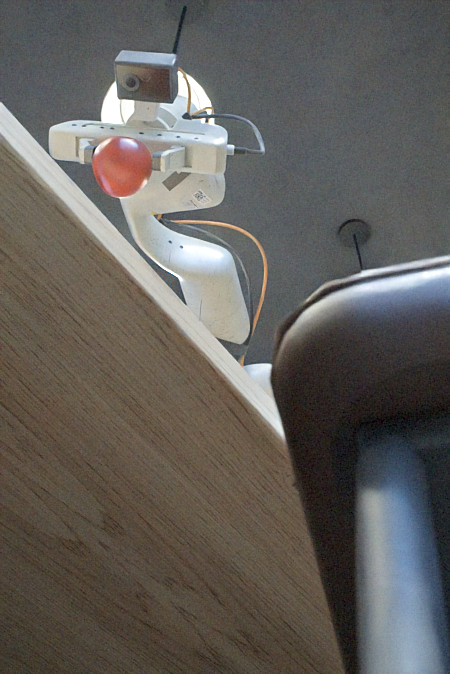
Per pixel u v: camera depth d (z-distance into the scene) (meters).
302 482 0.297
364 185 2.706
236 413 0.683
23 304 0.629
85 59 2.499
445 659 0.196
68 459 0.716
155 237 1.181
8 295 0.625
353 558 0.307
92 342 0.647
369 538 0.228
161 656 0.867
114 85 1.586
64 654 0.868
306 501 0.305
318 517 0.303
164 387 0.670
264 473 0.720
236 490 0.732
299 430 0.280
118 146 0.865
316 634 0.841
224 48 2.472
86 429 0.696
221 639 0.849
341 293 0.274
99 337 0.644
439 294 0.261
